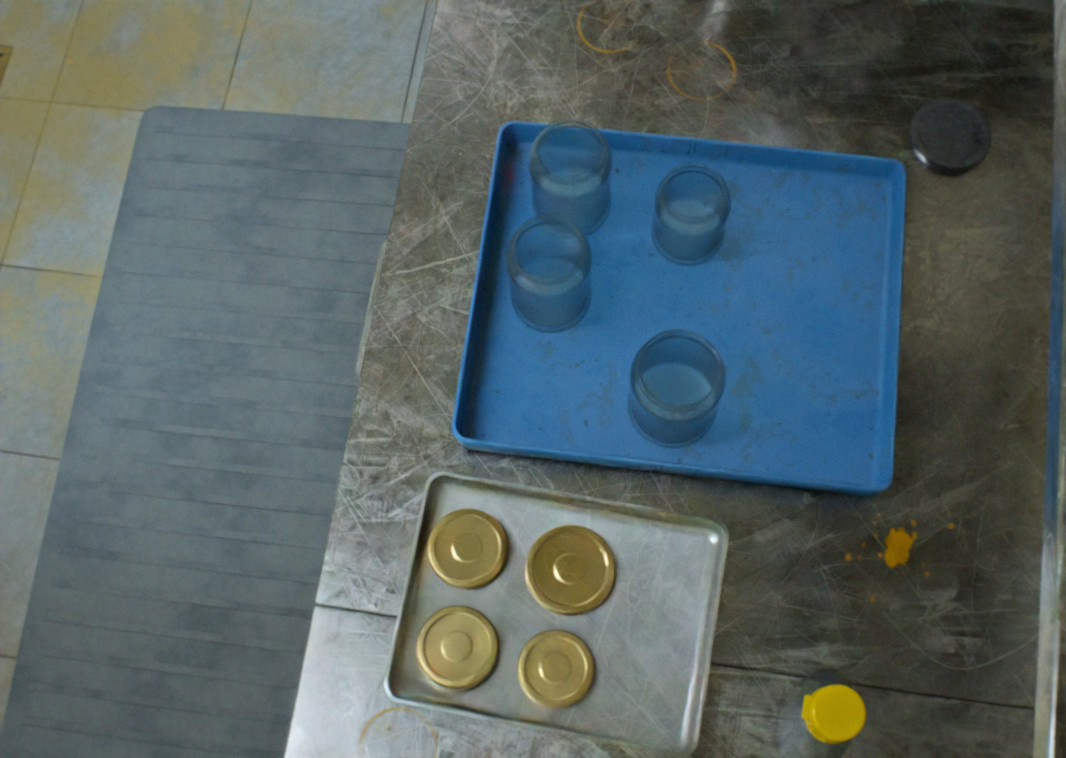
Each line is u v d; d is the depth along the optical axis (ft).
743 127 3.854
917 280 3.673
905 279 3.676
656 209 3.769
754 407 3.568
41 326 6.590
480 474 3.571
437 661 3.372
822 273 3.678
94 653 6.033
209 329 6.507
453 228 3.805
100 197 6.801
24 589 6.167
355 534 3.539
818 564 3.441
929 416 3.548
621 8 4.006
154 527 6.200
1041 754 1.736
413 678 3.394
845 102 3.861
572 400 3.604
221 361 6.450
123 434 6.361
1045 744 1.726
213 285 6.581
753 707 3.337
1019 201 3.731
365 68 6.948
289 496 6.215
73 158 6.885
